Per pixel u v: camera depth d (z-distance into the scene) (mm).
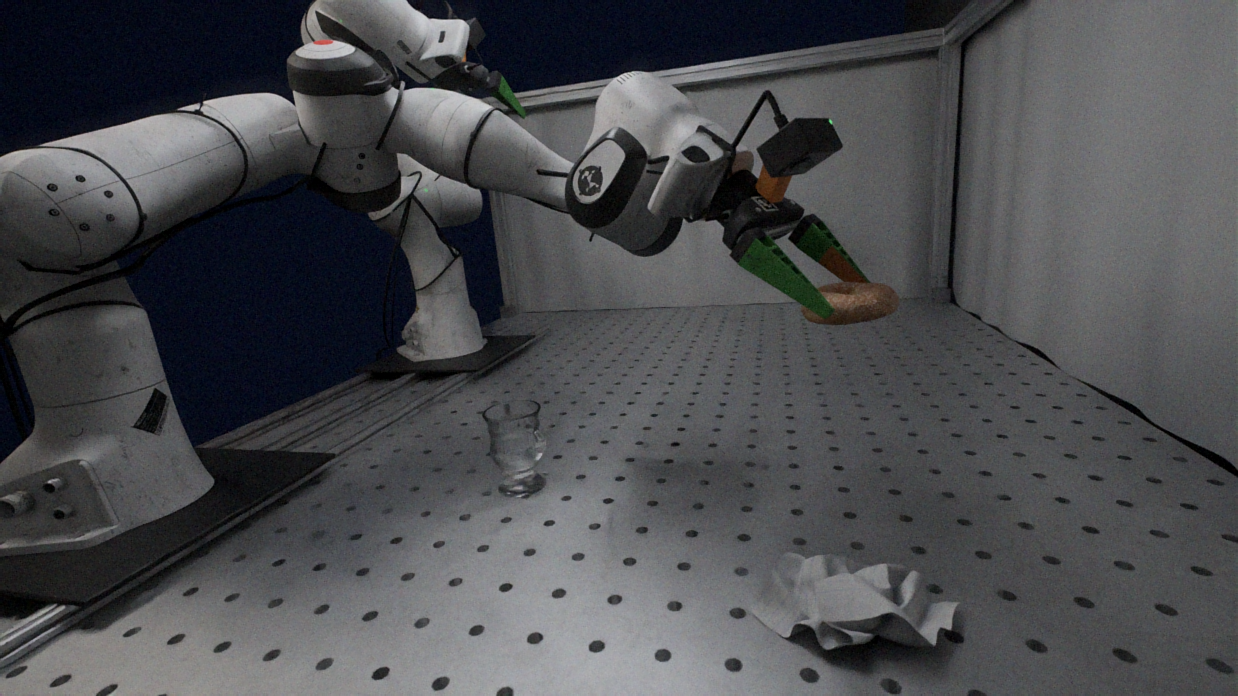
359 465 767
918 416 766
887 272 1554
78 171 501
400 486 694
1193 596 410
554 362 1208
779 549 506
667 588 468
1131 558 455
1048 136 945
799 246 590
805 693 359
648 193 612
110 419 583
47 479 568
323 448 839
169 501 619
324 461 730
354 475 737
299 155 725
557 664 399
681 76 1517
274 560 559
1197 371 620
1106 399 767
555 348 1332
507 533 570
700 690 368
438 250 1175
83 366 564
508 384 1078
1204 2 596
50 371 555
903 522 530
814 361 1053
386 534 588
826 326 1314
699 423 808
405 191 1113
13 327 549
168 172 601
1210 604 401
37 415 572
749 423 793
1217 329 593
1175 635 378
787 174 521
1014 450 649
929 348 1071
